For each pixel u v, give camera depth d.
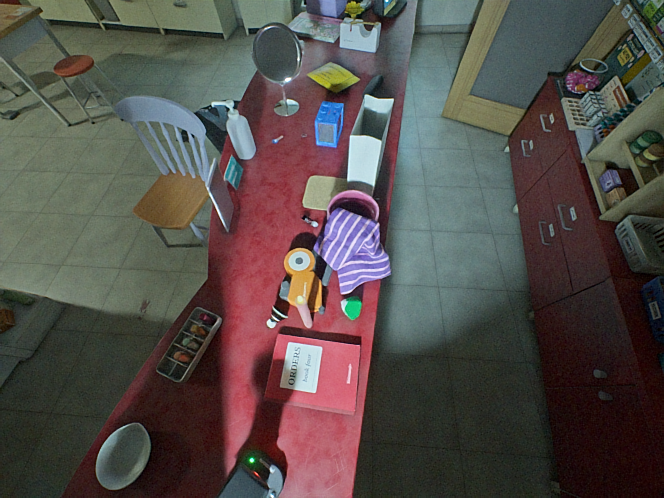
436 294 1.777
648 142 1.216
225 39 3.447
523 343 1.618
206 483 0.556
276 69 0.985
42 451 1.417
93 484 0.559
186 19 3.323
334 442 0.584
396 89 1.194
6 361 1.529
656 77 1.404
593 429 1.119
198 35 3.516
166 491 0.551
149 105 1.388
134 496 0.549
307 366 0.644
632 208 1.186
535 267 1.666
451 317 1.702
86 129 2.676
